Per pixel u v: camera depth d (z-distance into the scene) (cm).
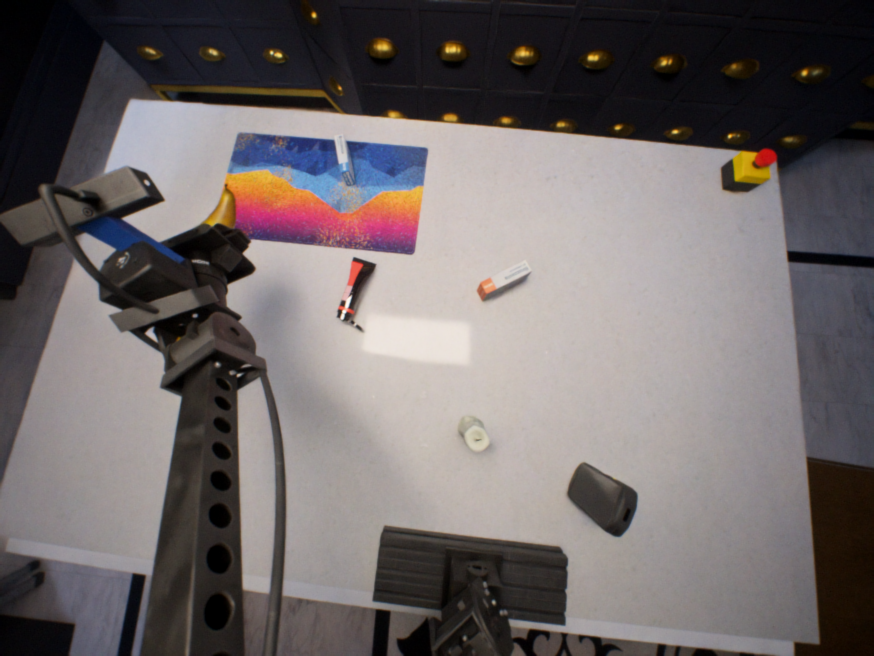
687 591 56.1
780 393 62.3
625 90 100.3
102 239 28.0
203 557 16.2
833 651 75.8
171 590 15.1
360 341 65.1
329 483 60.1
